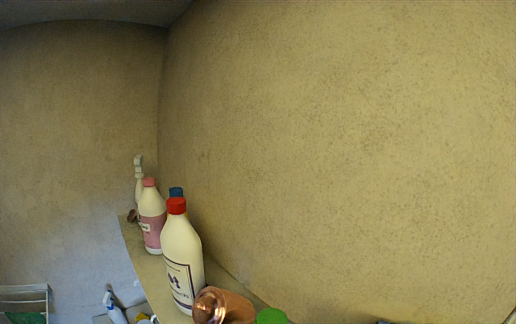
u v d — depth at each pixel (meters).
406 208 0.187
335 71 0.235
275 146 0.327
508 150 0.080
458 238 0.133
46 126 0.425
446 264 0.140
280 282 0.349
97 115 0.591
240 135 0.388
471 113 0.116
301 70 0.273
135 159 0.591
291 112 0.296
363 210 0.229
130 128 0.711
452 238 0.139
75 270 0.551
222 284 0.437
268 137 0.336
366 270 0.225
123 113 0.674
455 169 0.139
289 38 0.278
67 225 0.536
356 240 0.237
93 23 0.447
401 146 0.187
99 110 0.593
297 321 0.323
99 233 0.658
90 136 0.586
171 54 0.653
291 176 0.309
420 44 0.145
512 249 0.062
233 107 0.396
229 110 0.407
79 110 0.527
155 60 0.712
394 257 0.196
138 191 0.615
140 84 0.696
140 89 0.703
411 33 0.148
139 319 0.681
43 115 0.405
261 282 0.391
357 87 0.217
